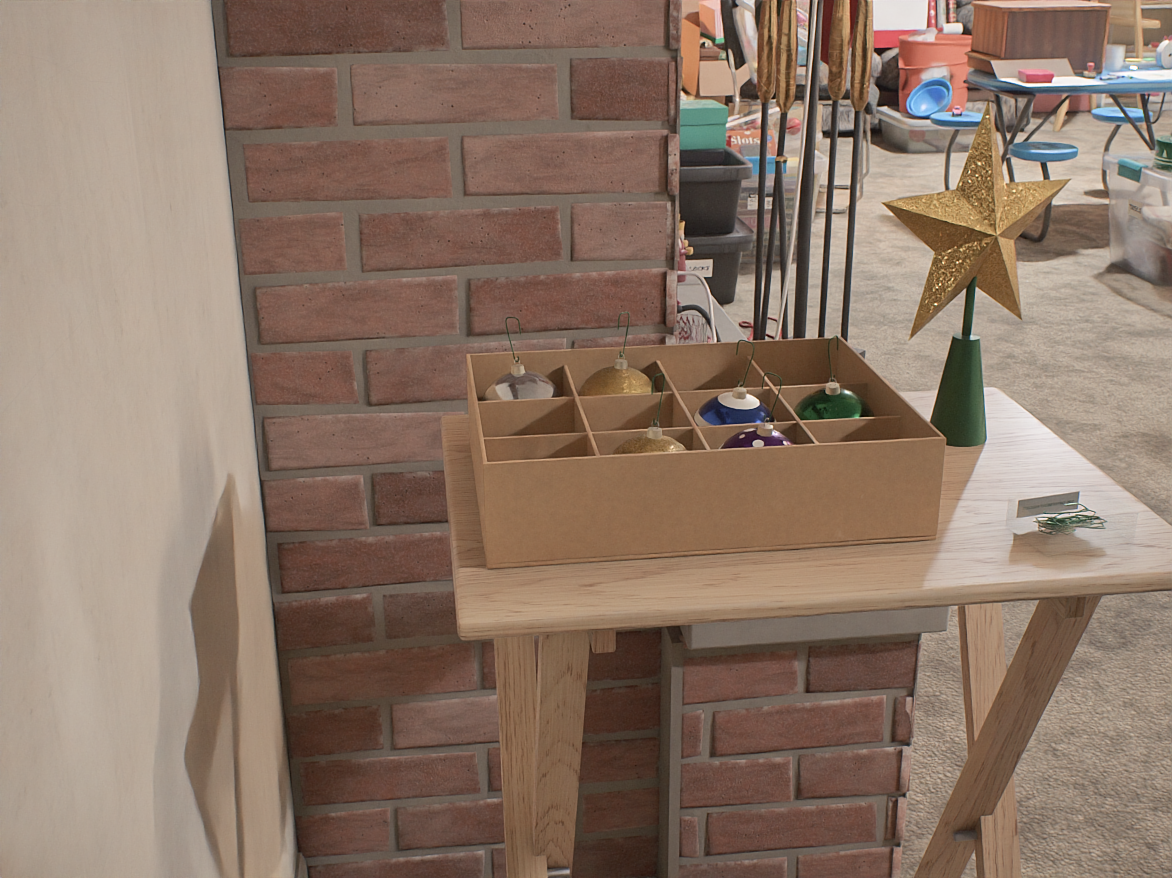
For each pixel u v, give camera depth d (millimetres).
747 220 4295
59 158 655
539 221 1304
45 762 578
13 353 564
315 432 1349
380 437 1361
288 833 1447
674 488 888
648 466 880
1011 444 1092
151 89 899
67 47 682
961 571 884
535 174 1287
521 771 1109
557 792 1040
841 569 888
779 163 1316
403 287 1309
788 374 1117
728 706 1458
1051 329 3645
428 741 1492
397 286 1308
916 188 5474
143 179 856
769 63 1353
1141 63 4907
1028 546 918
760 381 1065
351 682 1453
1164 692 1965
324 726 1468
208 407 1065
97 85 743
